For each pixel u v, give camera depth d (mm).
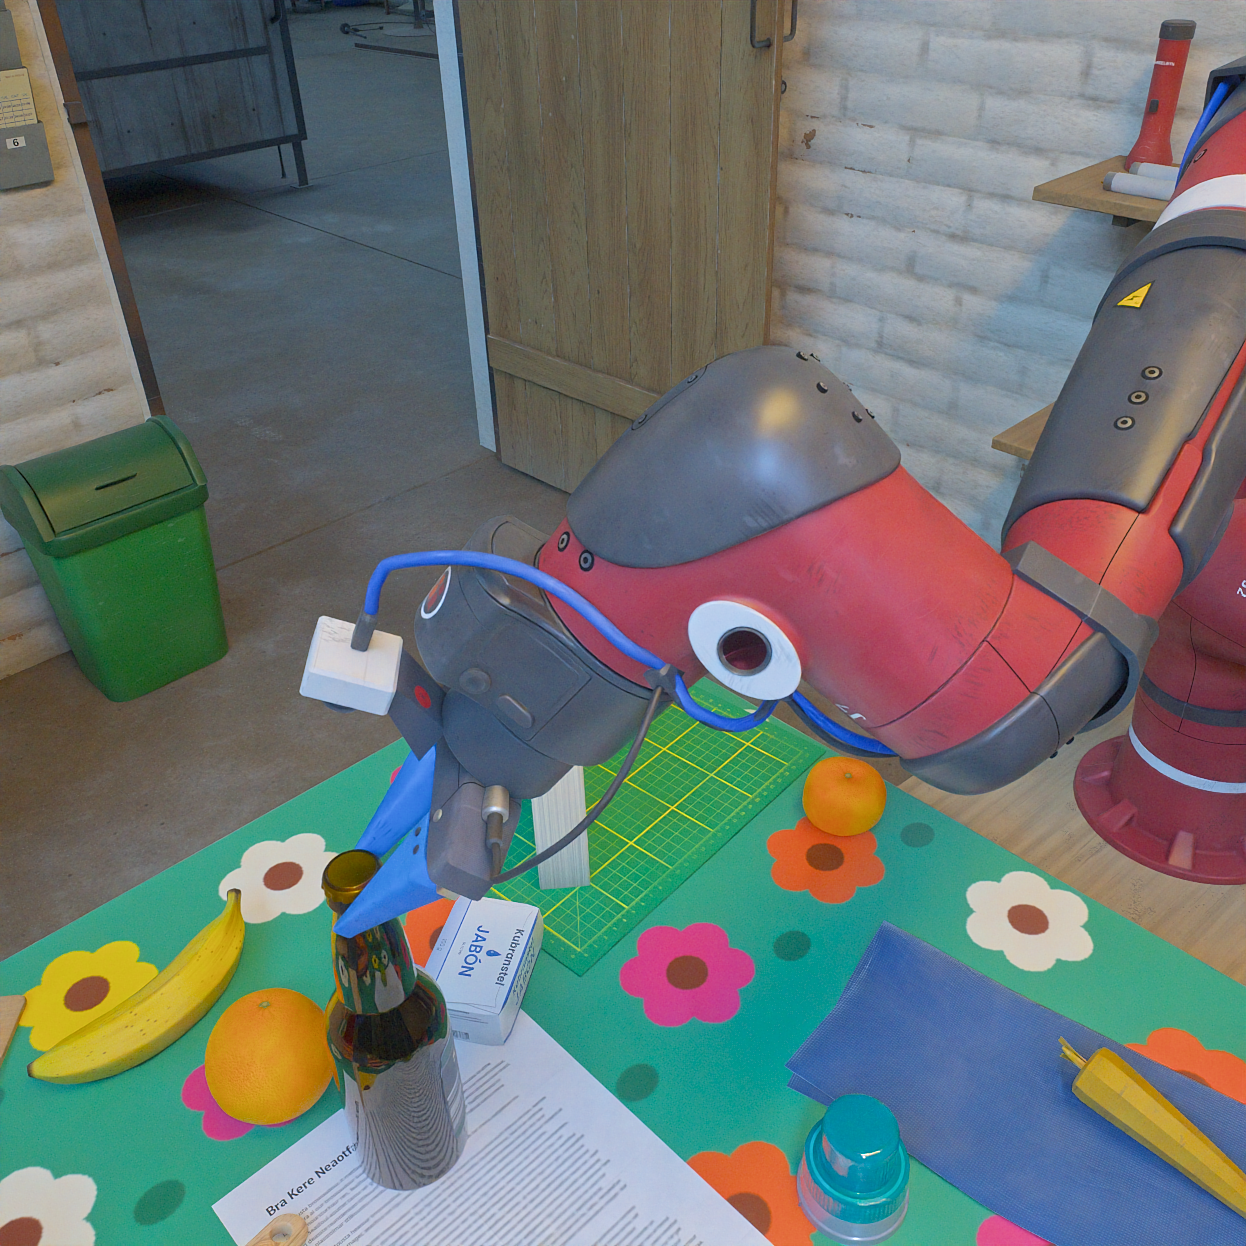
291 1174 669
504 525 461
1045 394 2090
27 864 1918
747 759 954
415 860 491
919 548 404
